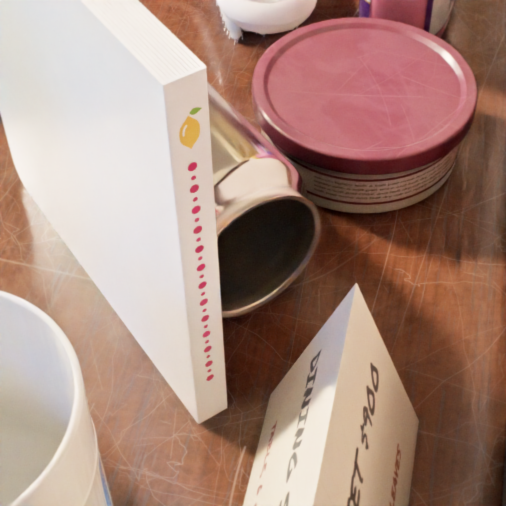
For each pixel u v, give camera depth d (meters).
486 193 0.425
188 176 0.262
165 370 0.356
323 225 0.413
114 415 0.352
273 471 0.306
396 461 0.320
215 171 0.341
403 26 0.445
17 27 0.324
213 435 0.346
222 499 0.329
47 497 0.239
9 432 0.323
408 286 0.391
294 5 0.461
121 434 0.346
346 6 0.519
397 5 0.462
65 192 0.368
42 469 0.322
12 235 0.410
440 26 0.483
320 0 0.523
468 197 0.424
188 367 0.327
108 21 0.253
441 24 0.483
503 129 0.453
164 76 0.238
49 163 0.370
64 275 0.396
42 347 0.279
